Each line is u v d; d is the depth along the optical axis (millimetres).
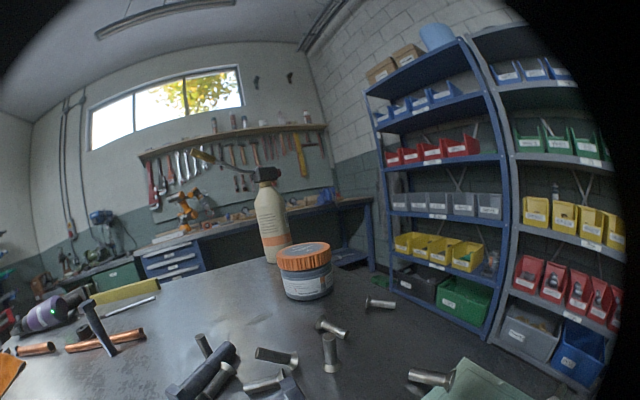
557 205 326
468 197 922
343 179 2420
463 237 1115
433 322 157
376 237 2150
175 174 1921
